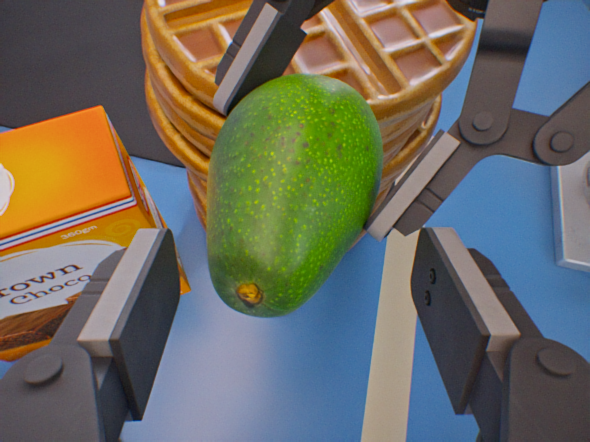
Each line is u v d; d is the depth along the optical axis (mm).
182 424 333
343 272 394
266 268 109
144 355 83
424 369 361
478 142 114
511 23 103
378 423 341
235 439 330
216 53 201
